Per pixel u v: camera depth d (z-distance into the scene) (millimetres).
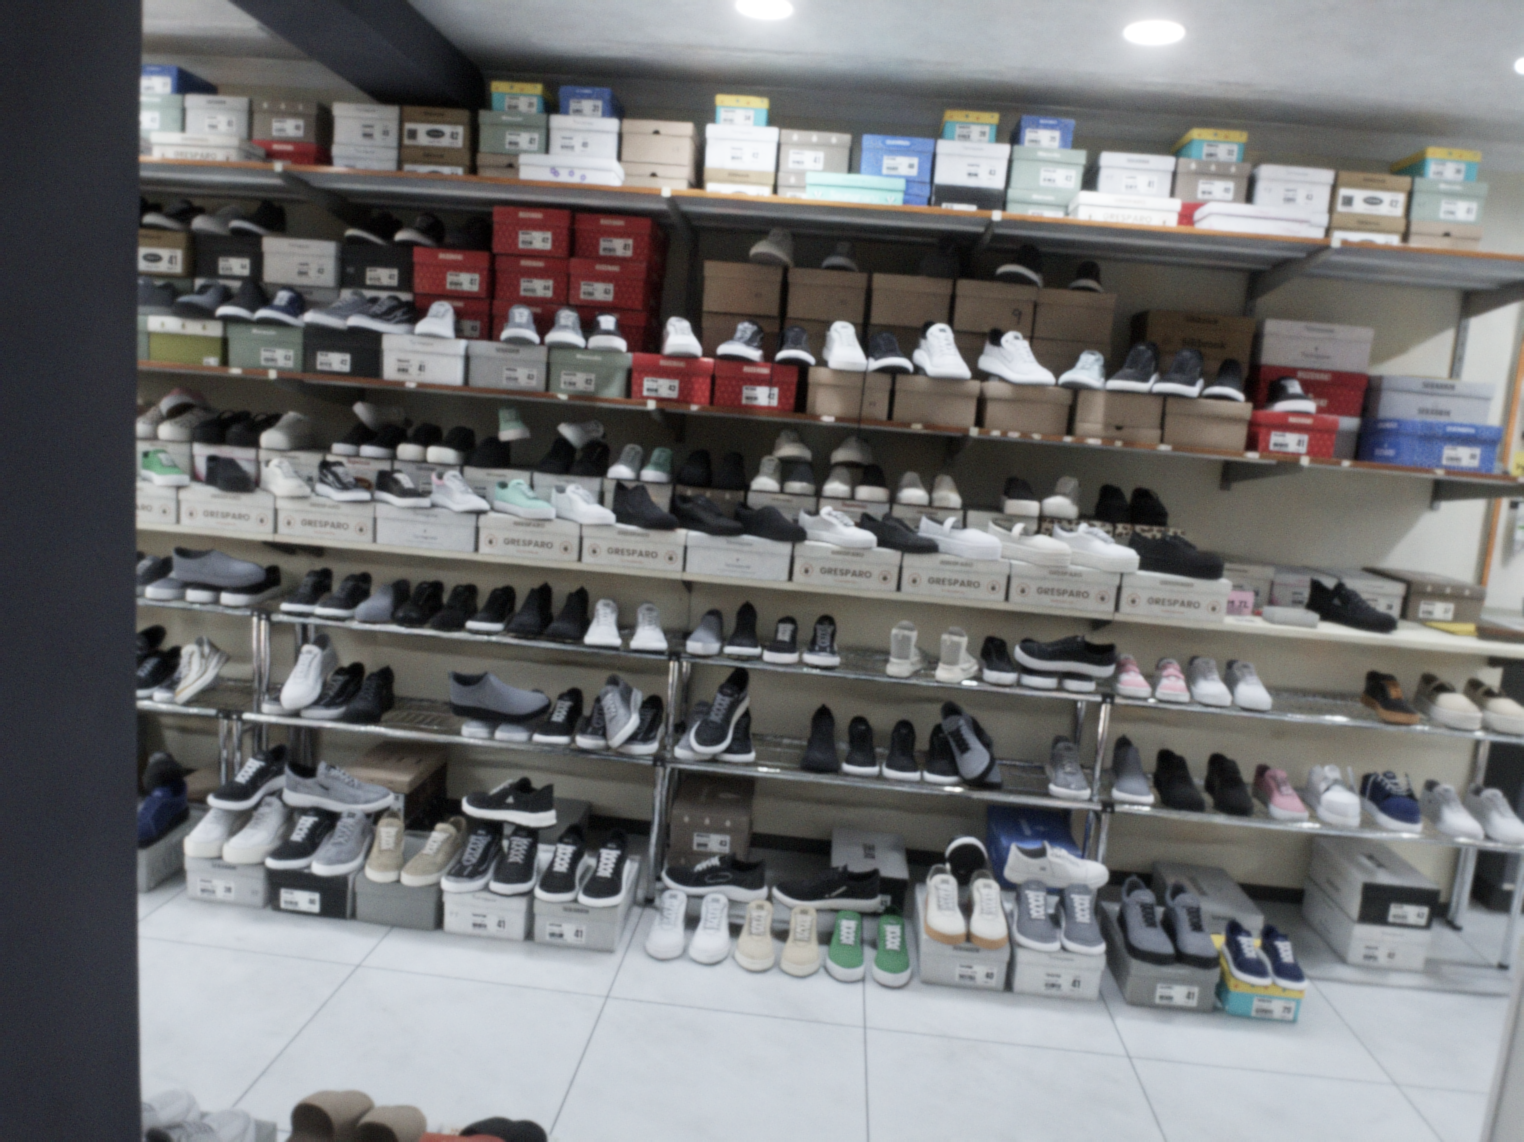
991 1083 2342
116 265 1265
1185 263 3476
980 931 2688
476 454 3285
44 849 1232
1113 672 3153
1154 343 3271
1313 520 3711
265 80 3770
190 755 3608
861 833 3380
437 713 3311
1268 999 2683
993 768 3060
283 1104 2075
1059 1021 2615
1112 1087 2360
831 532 3143
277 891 2814
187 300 3221
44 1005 1252
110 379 1274
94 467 1261
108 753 1334
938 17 2843
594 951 2770
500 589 3286
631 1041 2390
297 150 3451
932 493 3242
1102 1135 2191
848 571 3122
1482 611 3708
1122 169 3272
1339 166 3550
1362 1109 2341
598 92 3368
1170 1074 2425
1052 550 3041
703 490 3281
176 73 3458
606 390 3271
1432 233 3217
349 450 3324
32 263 1132
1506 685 3479
